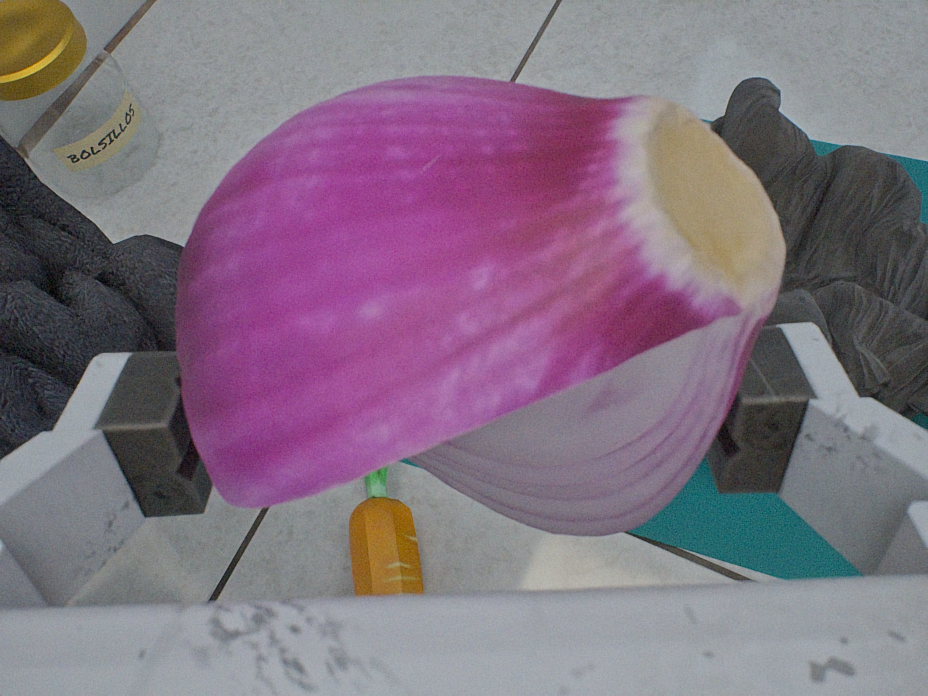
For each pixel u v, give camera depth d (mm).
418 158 75
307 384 74
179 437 100
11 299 189
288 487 78
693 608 65
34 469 91
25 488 89
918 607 64
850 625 62
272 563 349
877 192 353
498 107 79
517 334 70
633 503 105
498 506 125
